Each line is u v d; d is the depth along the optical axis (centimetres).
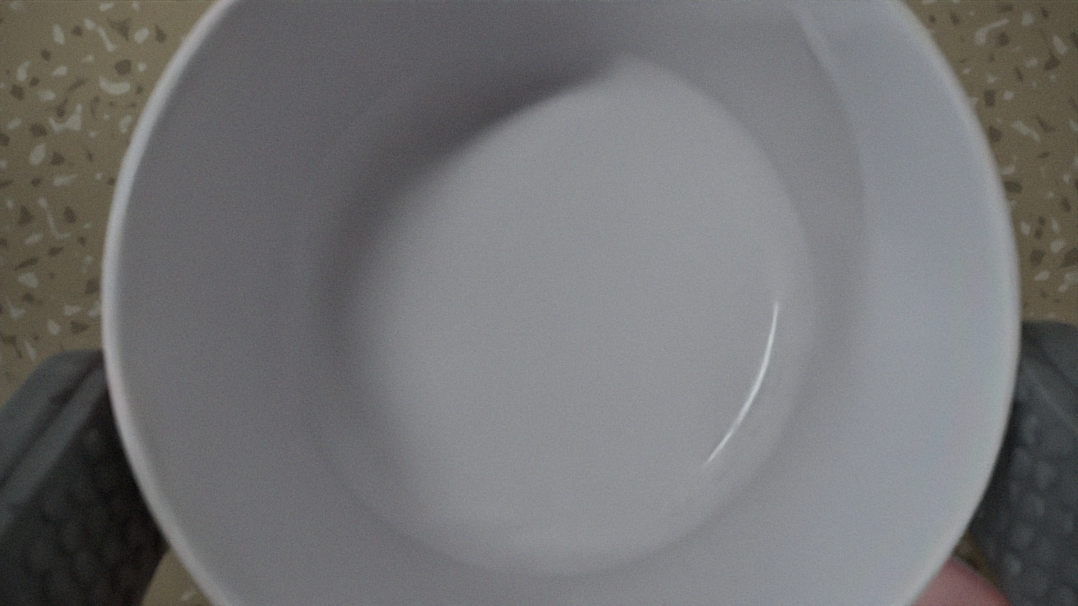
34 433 7.9
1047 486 7.9
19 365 14.0
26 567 7.2
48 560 7.4
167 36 14.1
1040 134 14.5
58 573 7.6
